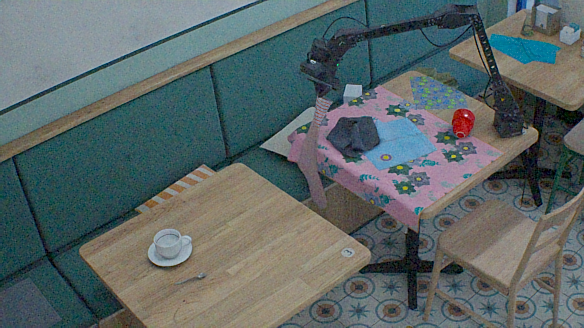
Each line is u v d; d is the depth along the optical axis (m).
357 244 2.294
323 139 2.782
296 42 3.187
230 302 2.126
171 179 2.995
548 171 3.642
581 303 2.946
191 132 2.981
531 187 3.567
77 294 2.646
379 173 2.584
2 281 2.632
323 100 2.669
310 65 2.535
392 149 2.691
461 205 3.558
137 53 2.745
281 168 3.115
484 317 2.949
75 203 2.726
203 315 2.089
